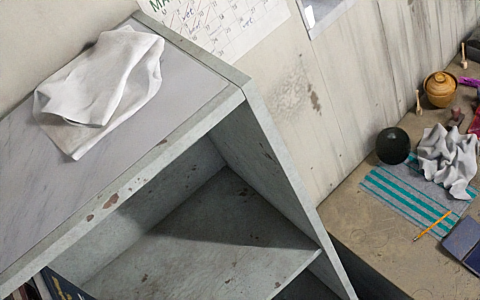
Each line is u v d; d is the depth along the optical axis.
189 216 0.909
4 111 0.666
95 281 0.863
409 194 1.166
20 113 0.641
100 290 0.841
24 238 0.436
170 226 0.907
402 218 1.125
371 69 1.184
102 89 0.569
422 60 1.334
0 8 0.610
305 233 0.771
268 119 0.529
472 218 1.002
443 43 1.383
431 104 1.363
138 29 0.681
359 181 1.272
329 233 1.190
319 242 0.723
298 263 0.738
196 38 0.829
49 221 0.442
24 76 0.668
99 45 0.661
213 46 0.857
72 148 0.514
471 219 1.002
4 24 0.622
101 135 0.503
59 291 0.661
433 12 1.281
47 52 0.678
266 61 0.952
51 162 0.518
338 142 1.214
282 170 0.585
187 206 0.931
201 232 0.867
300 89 1.045
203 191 0.946
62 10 0.669
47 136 0.564
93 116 0.539
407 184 1.193
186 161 0.911
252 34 0.901
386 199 1.187
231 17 0.857
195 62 0.554
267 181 0.724
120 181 0.450
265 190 0.799
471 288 0.883
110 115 0.529
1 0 0.606
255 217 0.847
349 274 1.428
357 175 1.291
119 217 0.863
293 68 1.006
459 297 0.882
